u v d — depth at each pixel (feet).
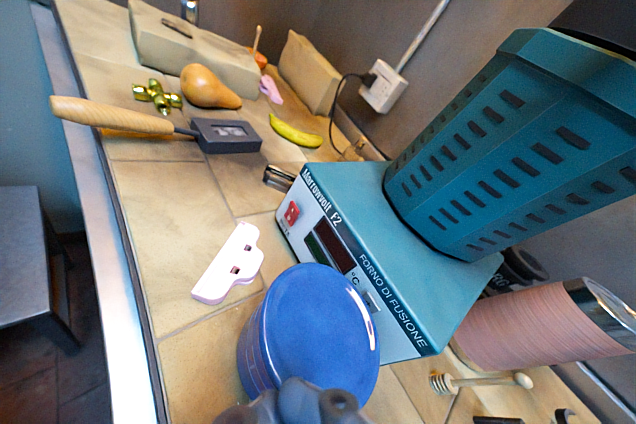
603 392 1.423
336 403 0.292
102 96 1.155
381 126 2.170
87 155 1.166
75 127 1.231
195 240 0.917
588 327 0.872
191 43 1.468
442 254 0.932
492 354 1.076
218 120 1.329
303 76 2.245
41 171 2.483
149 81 1.293
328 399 0.301
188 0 1.590
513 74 0.670
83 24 1.418
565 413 1.074
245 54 1.795
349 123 2.345
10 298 1.750
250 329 0.652
